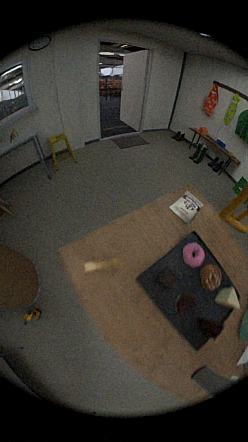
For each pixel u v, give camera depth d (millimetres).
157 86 1467
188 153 2132
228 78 567
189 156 2005
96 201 1418
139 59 975
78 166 1716
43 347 577
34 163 1700
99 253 406
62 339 681
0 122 754
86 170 1673
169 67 1048
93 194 1465
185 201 501
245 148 1287
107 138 2183
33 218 1266
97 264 377
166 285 334
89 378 439
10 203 1352
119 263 389
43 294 887
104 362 592
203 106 1493
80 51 473
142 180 1619
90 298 331
